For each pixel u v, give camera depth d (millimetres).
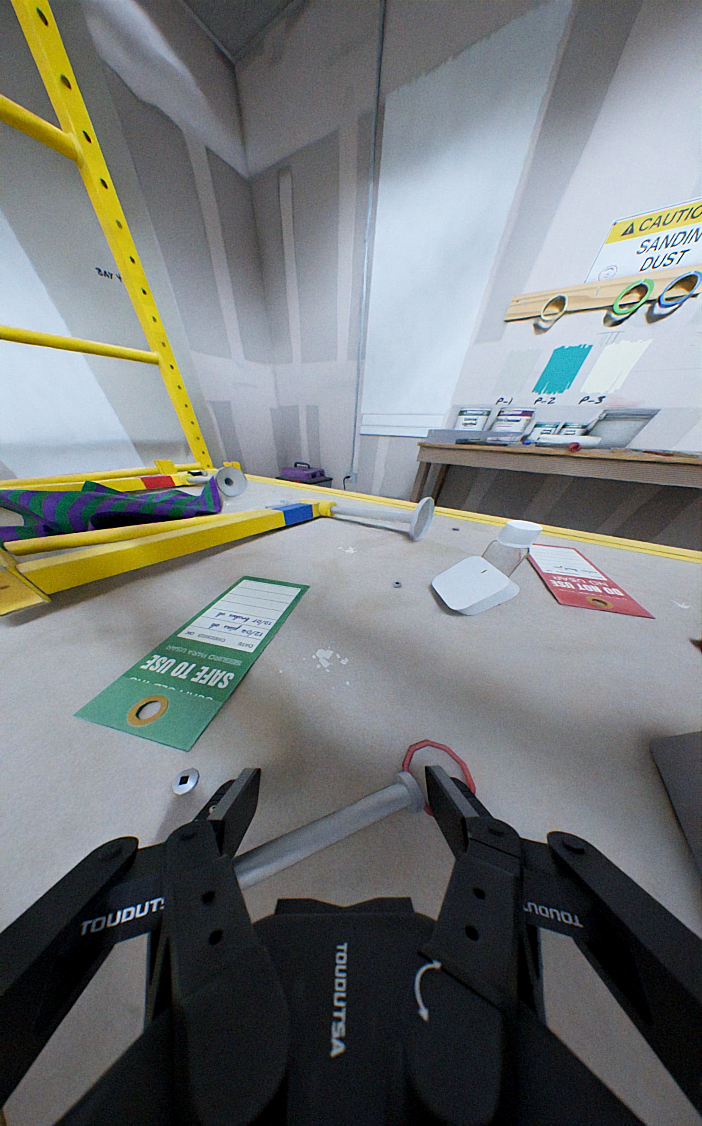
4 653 181
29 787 116
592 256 985
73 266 1081
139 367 1384
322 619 221
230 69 1145
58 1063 67
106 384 1321
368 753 132
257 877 81
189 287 1384
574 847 67
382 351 1528
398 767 127
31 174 925
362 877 96
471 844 70
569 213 955
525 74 844
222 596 242
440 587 244
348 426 1939
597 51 773
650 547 377
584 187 911
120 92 978
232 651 185
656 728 147
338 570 296
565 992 77
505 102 889
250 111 1209
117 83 965
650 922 50
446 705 156
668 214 865
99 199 471
